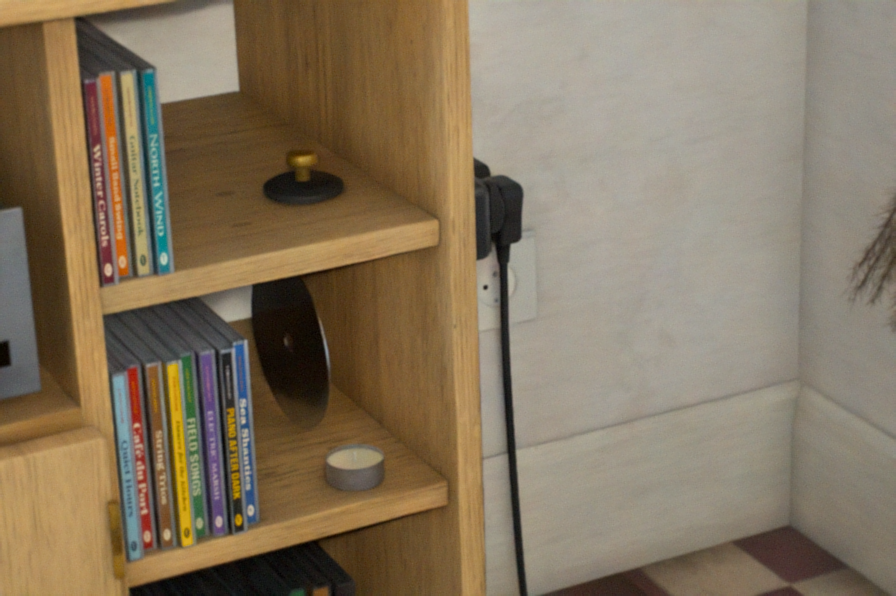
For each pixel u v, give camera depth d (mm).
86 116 1304
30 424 1336
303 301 1529
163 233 1348
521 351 1979
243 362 1409
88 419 1352
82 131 1293
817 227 2052
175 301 1467
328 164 1540
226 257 1382
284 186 1474
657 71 1951
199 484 1423
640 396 2054
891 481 2001
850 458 2050
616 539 2073
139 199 1338
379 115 1486
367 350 1583
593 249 1979
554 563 2049
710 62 1973
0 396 1332
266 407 1616
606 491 2050
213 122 1634
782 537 2142
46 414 1341
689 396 2080
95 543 1356
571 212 1957
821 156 2025
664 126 1972
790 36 2002
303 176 1480
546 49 1893
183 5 1735
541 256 1957
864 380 2034
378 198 1472
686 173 1999
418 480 1501
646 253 2006
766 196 2047
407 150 1458
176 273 1362
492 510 1999
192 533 1423
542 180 1933
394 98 1460
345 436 1567
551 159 1930
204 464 1423
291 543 1460
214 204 1472
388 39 1450
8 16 1225
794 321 2108
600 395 2033
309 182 1478
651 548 2095
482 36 1862
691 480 2091
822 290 2065
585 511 2047
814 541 2130
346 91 1527
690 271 2035
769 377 2116
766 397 2111
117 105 1318
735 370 2094
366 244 1415
